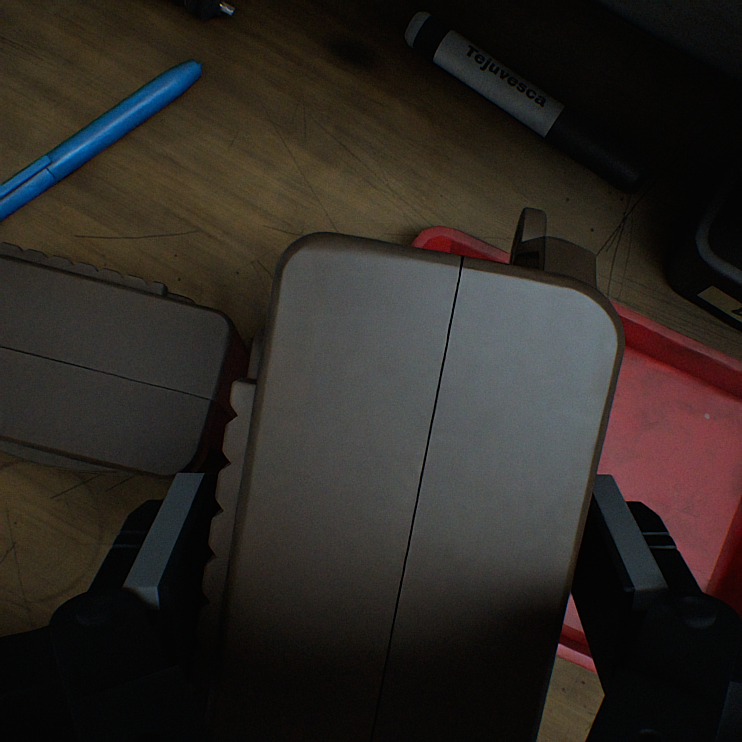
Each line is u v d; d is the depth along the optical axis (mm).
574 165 405
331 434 123
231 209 388
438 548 125
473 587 126
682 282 384
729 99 417
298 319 121
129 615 112
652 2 405
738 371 366
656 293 399
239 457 127
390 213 394
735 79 425
